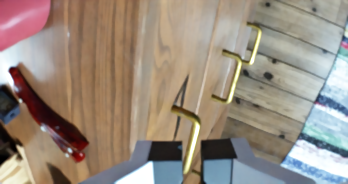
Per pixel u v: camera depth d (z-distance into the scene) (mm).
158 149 84
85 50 204
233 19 462
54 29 210
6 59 268
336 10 725
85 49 203
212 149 83
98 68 206
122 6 172
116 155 244
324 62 818
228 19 428
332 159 939
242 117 1052
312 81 866
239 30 551
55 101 252
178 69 298
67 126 261
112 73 202
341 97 830
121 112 215
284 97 939
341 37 753
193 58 333
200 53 352
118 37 185
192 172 633
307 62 848
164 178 79
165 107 304
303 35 816
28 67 251
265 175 65
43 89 254
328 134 908
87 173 285
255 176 68
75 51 209
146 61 194
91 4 182
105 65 201
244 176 72
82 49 205
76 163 286
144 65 193
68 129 262
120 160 245
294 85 903
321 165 973
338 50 777
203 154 80
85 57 207
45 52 228
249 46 919
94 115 233
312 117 913
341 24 736
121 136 229
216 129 754
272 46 882
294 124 964
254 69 947
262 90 967
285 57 877
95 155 260
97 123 236
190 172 625
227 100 503
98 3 180
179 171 78
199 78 392
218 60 464
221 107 688
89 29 193
